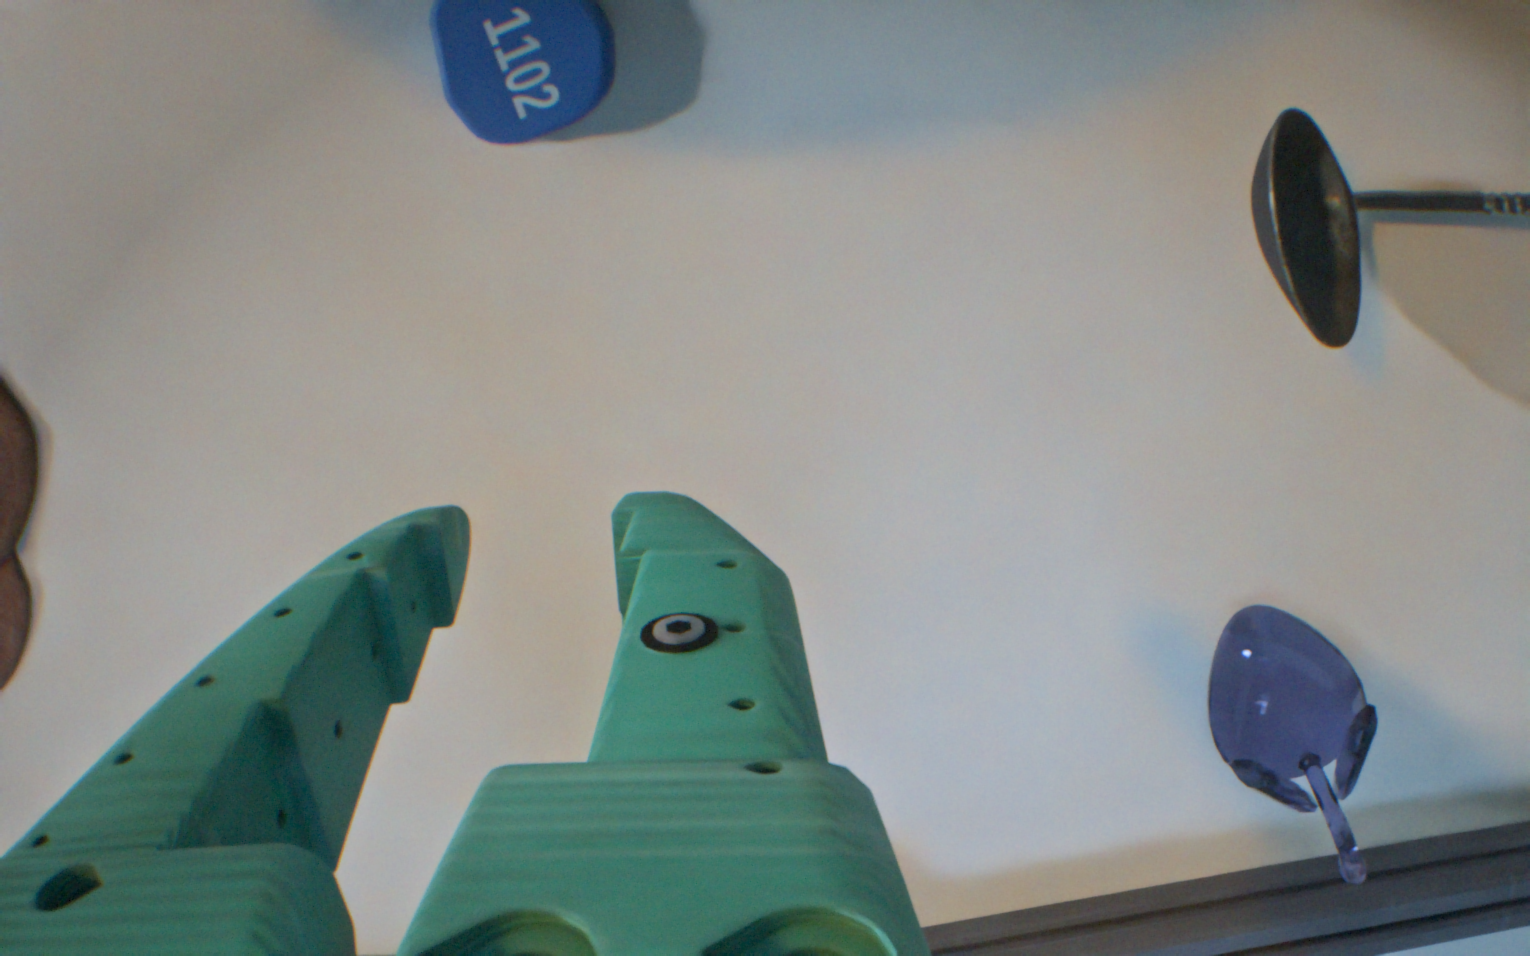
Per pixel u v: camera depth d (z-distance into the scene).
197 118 0.123
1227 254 0.174
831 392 0.192
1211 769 0.265
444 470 0.192
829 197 0.163
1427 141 0.151
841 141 0.155
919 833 0.273
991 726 0.252
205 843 0.063
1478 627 0.239
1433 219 0.165
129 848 0.057
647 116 0.145
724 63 0.139
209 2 0.113
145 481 0.175
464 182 0.148
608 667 0.231
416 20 0.120
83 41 0.115
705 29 0.133
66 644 0.197
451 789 0.249
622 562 0.089
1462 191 0.159
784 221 0.166
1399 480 0.211
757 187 0.160
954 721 0.250
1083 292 0.180
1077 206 0.167
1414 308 0.181
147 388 0.159
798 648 0.080
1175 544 0.221
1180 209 0.167
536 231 0.159
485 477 0.195
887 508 0.211
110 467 0.169
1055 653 0.239
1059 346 0.188
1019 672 0.242
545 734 0.241
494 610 0.217
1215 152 0.158
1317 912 0.276
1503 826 0.283
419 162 0.141
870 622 0.229
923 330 0.184
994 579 0.224
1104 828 0.277
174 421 0.167
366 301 0.161
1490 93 0.140
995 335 0.186
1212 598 0.231
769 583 0.085
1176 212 0.168
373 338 0.168
